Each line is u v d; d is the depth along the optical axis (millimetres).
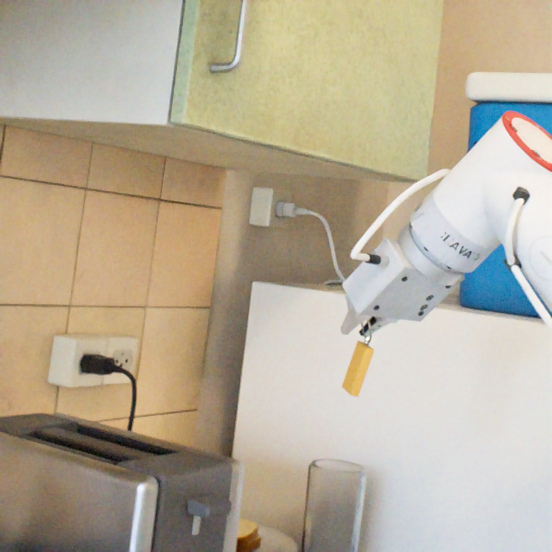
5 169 1276
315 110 1214
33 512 1051
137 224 1479
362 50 1301
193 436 1597
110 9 1090
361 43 1299
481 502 1346
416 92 1427
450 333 1407
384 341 1457
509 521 1323
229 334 1677
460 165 980
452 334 1405
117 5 1085
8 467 1079
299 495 1488
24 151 1301
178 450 1136
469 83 1564
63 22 1124
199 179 1592
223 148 1236
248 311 1719
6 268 1282
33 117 1126
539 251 898
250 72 1105
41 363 1334
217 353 1652
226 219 1662
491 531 1333
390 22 1360
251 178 1715
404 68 1396
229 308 1675
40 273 1329
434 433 1396
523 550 1308
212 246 1624
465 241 970
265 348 1559
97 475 1016
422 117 1445
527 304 1472
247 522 1450
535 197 917
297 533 1480
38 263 1325
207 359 1631
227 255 1667
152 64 1046
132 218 1470
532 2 2008
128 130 1140
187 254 1573
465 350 1392
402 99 1394
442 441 1388
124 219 1456
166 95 1030
